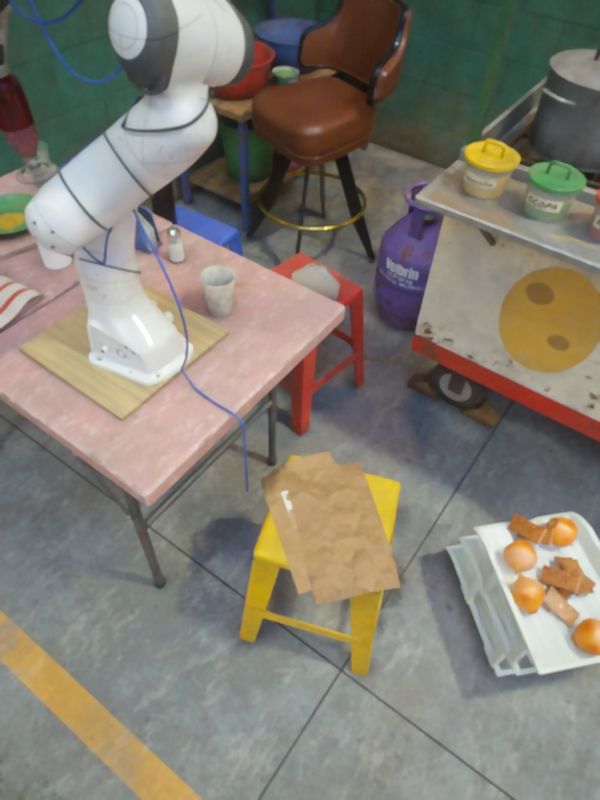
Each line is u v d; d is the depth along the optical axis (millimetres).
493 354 1783
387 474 1927
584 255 1216
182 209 2098
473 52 2834
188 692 1474
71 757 1374
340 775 1370
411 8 2878
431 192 1358
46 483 1856
